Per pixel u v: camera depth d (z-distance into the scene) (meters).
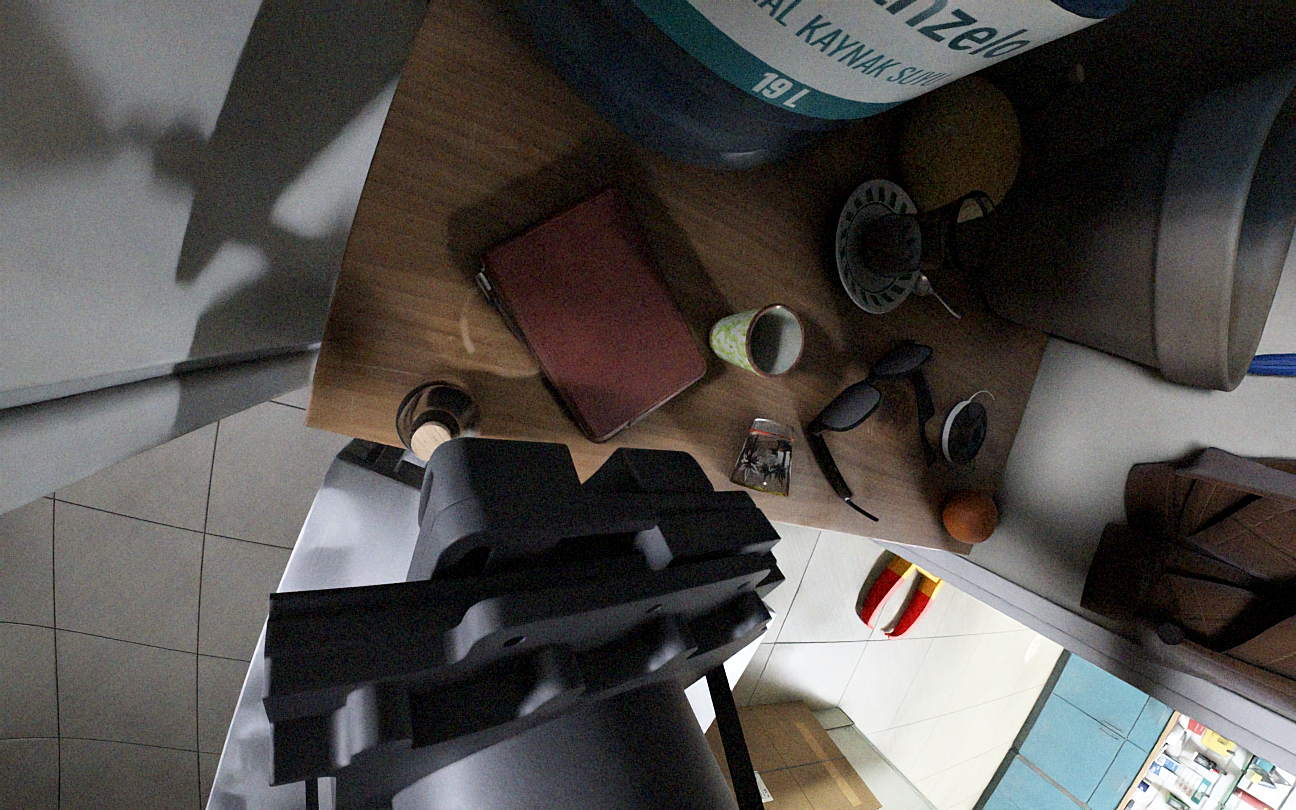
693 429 0.322
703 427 0.325
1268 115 0.185
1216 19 0.227
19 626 0.667
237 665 0.868
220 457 0.784
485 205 0.238
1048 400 0.503
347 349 0.227
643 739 0.058
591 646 0.056
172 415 0.256
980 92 0.286
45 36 0.110
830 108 0.173
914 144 0.314
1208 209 0.206
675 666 0.064
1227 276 0.205
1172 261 0.231
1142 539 0.342
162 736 0.821
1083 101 0.339
